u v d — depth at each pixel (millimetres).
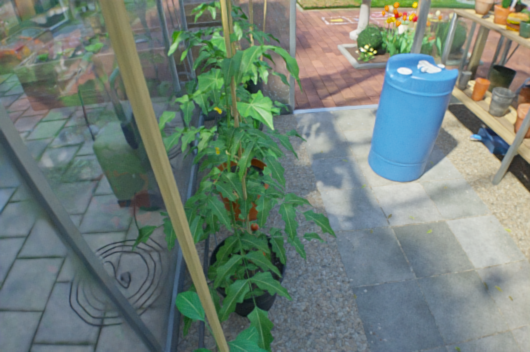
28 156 458
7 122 414
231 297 828
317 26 4428
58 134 2420
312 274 1366
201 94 653
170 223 892
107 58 2547
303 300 1274
